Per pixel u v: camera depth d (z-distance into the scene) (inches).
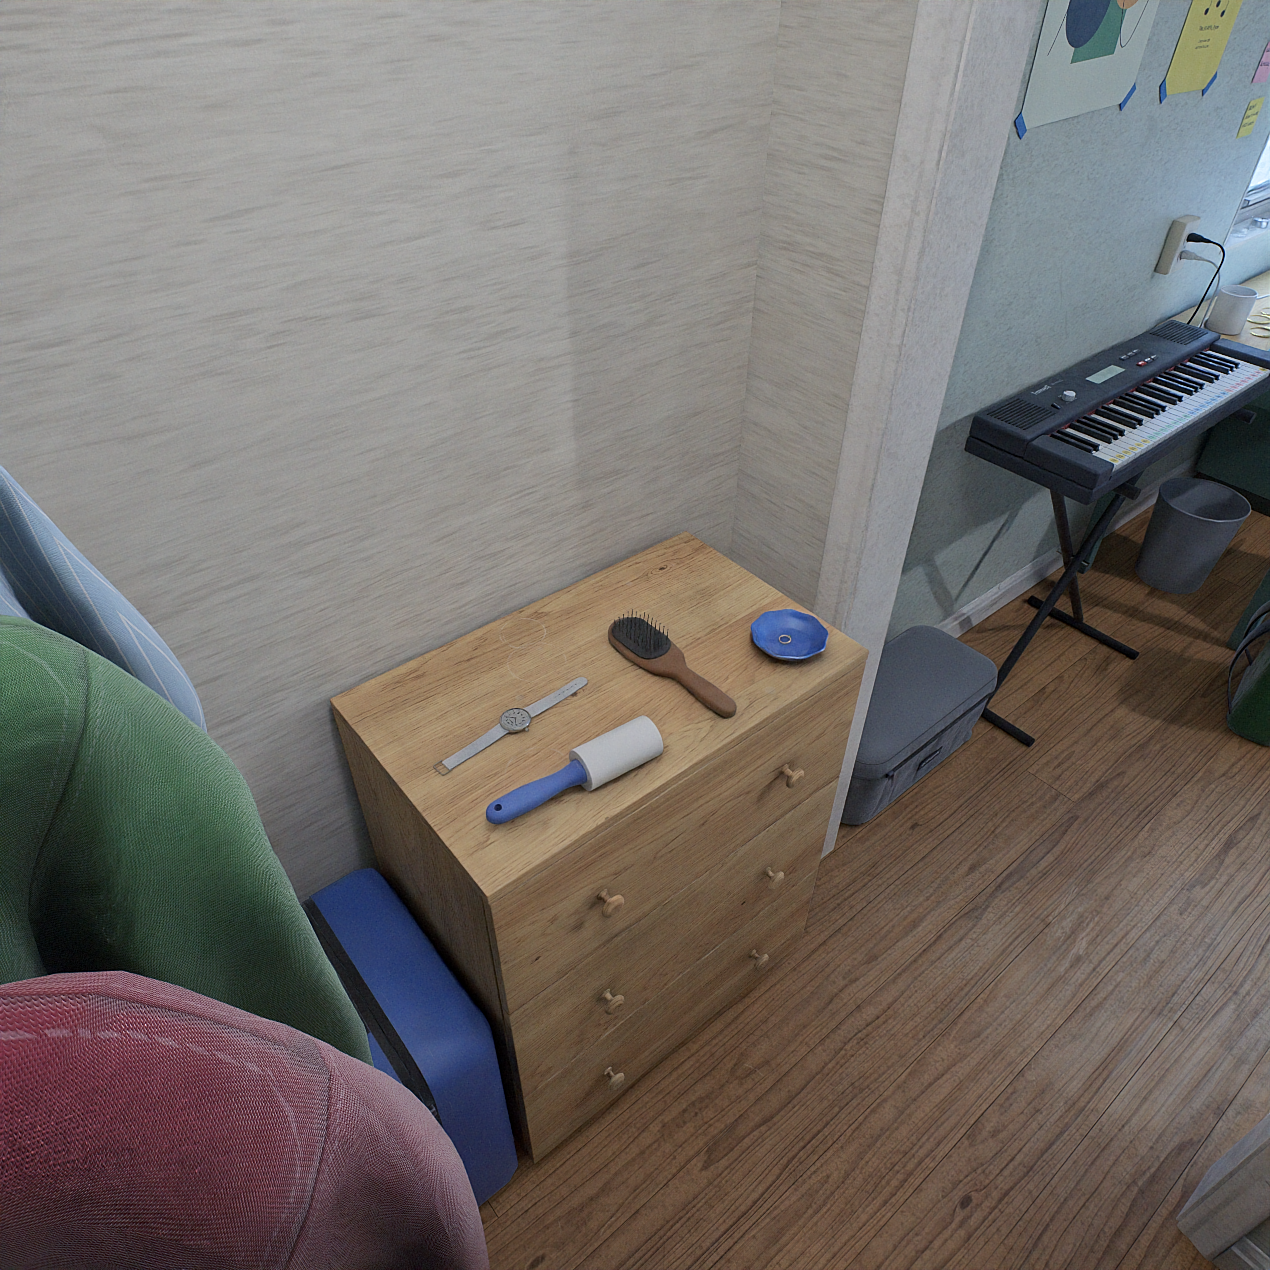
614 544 55.34
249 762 45.92
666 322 48.80
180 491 36.63
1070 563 85.42
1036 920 72.17
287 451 38.69
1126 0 60.24
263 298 34.87
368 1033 44.40
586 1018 50.01
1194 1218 54.43
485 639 49.75
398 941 48.23
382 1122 7.86
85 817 9.29
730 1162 58.64
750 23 42.58
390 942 48.19
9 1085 5.45
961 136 39.92
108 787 9.27
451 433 43.58
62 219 29.59
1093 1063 63.57
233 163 31.91
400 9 32.80
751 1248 55.01
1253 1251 51.99
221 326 34.42
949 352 48.45
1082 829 79.01
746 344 53.75
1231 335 87.35
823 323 48.99
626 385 49.27
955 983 68.08
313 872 53.08
